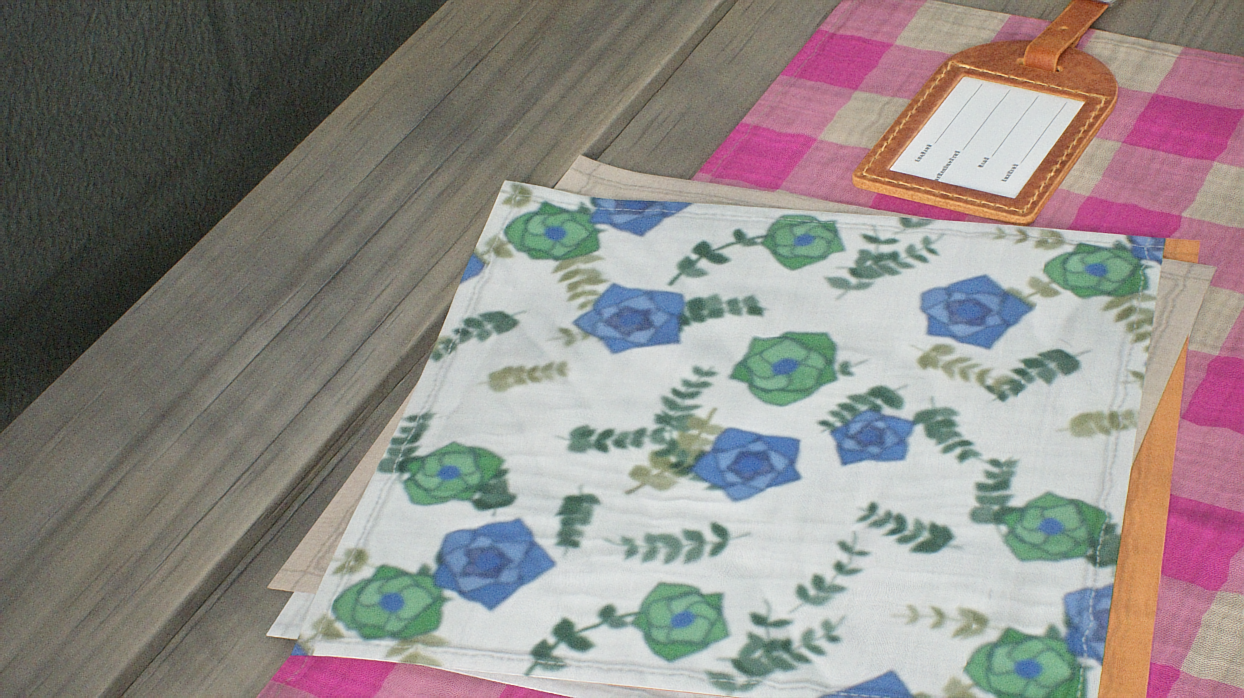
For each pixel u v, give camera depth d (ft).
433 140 3.072
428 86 3.164
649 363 2.716
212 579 2.536
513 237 2.906
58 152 4.426
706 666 2.371
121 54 4.517
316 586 2.512
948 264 2.801
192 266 2.919
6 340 4.418
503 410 2.677
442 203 2.971
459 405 2.693
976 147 2.973
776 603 2.426
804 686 2.341
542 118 3.088
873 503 2.520
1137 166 2.933
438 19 3.283
